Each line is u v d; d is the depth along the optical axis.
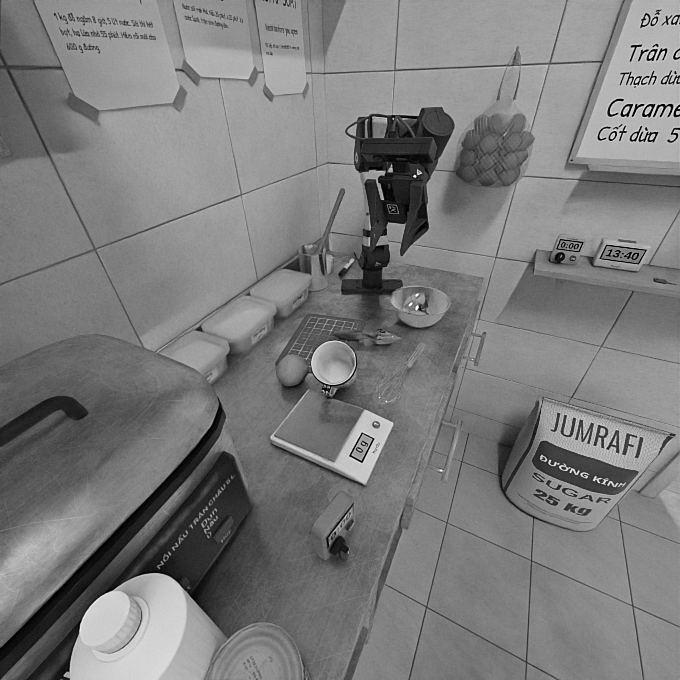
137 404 0.349
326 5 0.967
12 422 0.285
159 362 0.411
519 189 1.005
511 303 1.207
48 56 0.482
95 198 0.583
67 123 0.522
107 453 0.304
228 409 0.697
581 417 1.112
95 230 0.596
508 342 1.296
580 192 0.945
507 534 1.287
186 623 0.264
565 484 1.149
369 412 0.654
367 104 1.060
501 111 0.924
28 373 0.388
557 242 0.958
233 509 0.435
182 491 0.356
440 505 1.381
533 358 1.287
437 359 0.807
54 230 0.543
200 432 0.363
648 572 1.178
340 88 1.069
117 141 0.590
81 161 0.551
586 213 0.965
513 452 1.330
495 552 1.239
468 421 1.618
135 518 0.310
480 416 1.567
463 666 1.000
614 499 1.131
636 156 0.846
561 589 1.145
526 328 1.233
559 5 0.773
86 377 0.380
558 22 0.788
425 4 0.873
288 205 1.078
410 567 1.207
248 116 0.838
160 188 0.683
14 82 0.460
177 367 0.408
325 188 1.253
